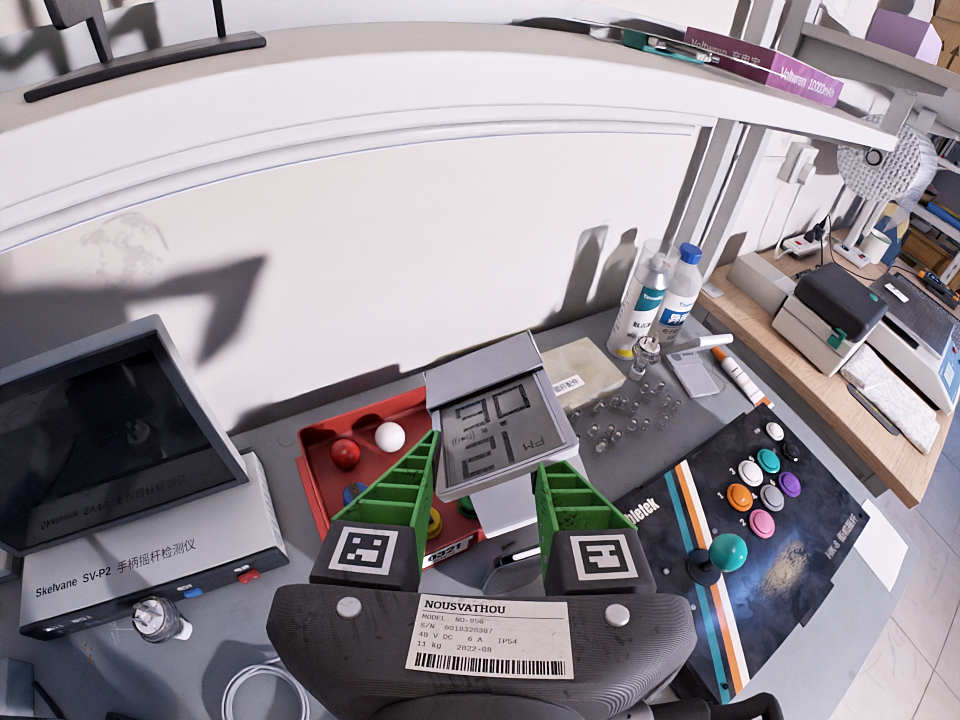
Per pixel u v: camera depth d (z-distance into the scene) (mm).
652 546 356
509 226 497
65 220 95
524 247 534
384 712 66
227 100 84
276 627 80
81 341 219
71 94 85
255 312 402
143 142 79
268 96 89
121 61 110
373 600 85
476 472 167
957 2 378
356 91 99
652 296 537
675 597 88
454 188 424
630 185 548
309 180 343
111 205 102
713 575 334
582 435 524
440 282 505
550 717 62
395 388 553
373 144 138
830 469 500
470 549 412
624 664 71
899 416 542
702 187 576
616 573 102
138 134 77
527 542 421
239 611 336
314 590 87
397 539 113
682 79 146
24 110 76
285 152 124
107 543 314
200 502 366
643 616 82
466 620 81
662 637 77
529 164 447
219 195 307
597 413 533
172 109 78
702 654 283
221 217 321
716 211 704
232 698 276
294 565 378
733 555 295
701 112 164
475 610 84
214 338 394
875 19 351
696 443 525
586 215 548
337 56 91
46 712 220
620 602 86
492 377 211
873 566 390
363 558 106
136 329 232
